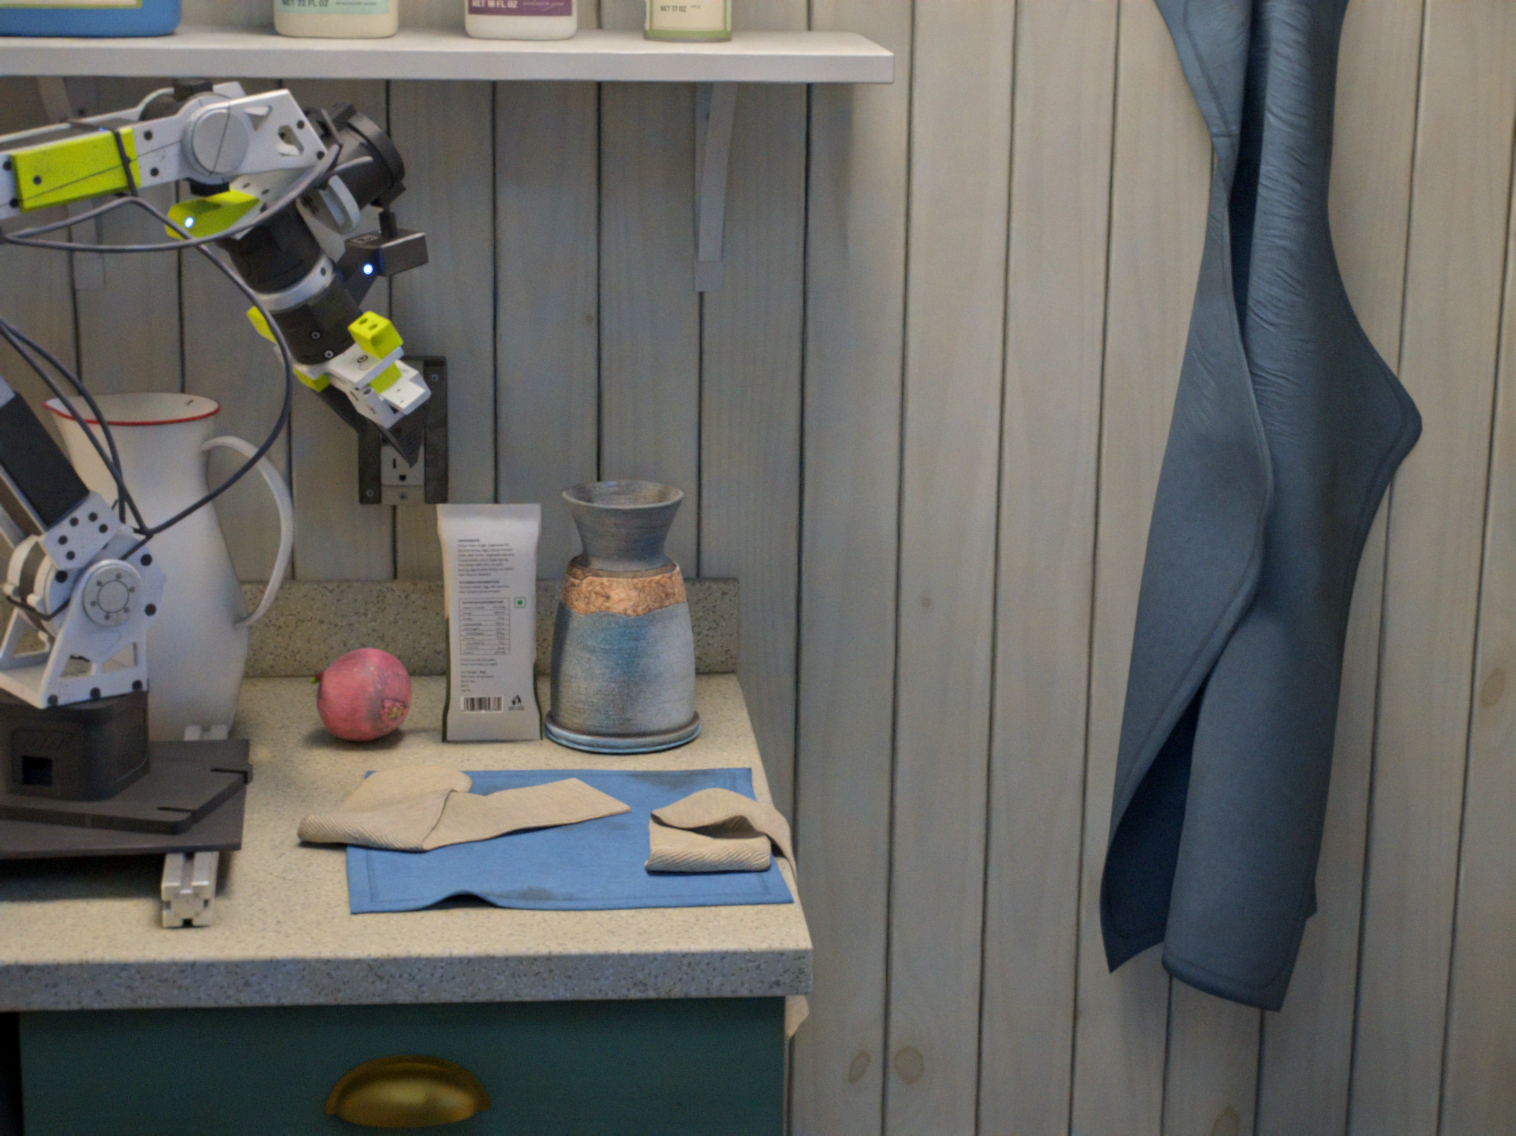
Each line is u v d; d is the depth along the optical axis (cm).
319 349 203.2
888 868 252.1
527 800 210.0
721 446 241.4
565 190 235.1
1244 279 236.6
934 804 250.7
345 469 239.0
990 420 242.9
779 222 237.3
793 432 241.6
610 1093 189.3
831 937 252.8
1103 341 242.4
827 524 243.8
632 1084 189.3
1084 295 241.0
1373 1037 259.7
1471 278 243.6
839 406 241.5
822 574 244.8
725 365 239.7
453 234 235.2
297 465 238.6
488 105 233.0
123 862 197.5
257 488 238.8
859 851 251.1
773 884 194.8
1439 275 243.3
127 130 188.9
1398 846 255.4
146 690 199.9
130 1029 185.3
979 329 240.9
